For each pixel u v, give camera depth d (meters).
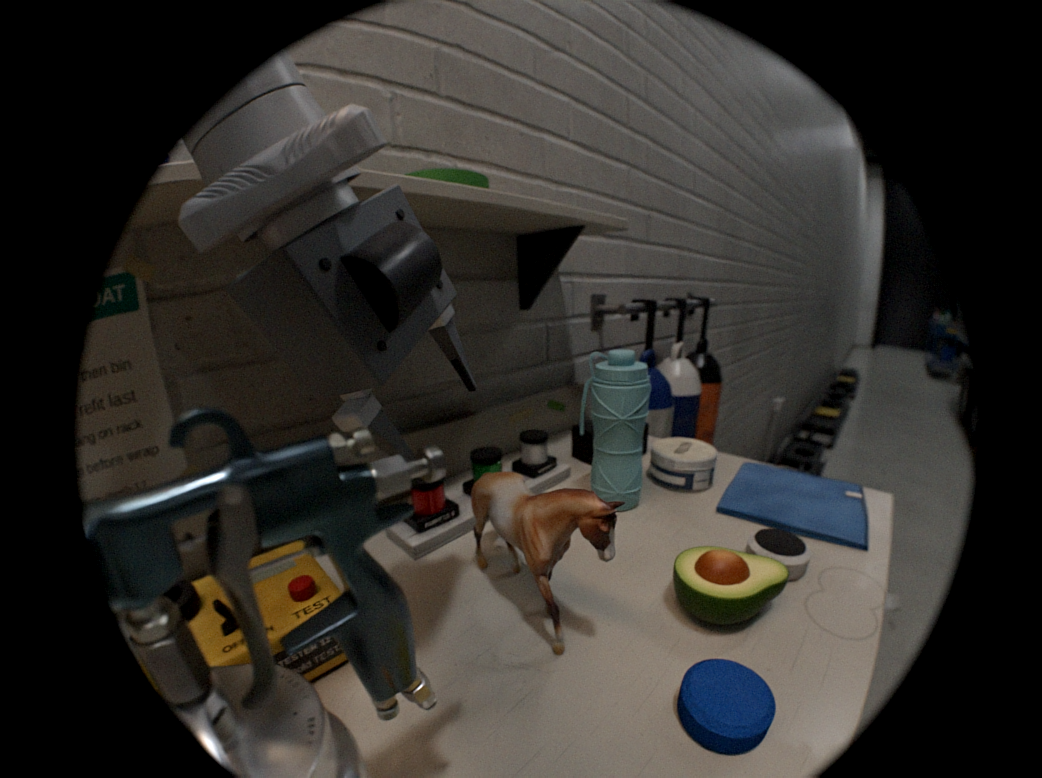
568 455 0.753
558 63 0.672
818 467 2.563
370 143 0.145
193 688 0.102
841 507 0.506
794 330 2.676
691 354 1.185
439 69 0.518
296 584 0.310
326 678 0.308
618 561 0.450
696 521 0.521
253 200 0.135
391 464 0.147
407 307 0.208
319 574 0.342
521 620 0.371
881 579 0.379
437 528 0.489
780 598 0.375
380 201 0.215
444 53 0.515
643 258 1.014
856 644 0.307
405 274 0.201
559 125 0.710
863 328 8.555
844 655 0.299
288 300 0.181
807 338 3.178
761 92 1.495
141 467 0.376
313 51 0.393
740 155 1.392
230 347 0.424
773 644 0.323
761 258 1.785
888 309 8.015
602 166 0.824
